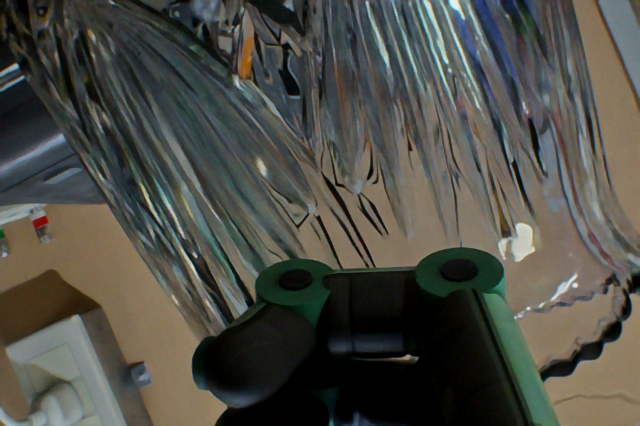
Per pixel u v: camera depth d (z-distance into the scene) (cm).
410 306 22.8
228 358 22.1
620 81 89.1
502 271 23.0
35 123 52.4
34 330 111.7
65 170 55.5
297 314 22.8
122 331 108.2
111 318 108.4
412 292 22.9
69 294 109.6
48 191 57.6
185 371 106.6
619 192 90.5
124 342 108.3
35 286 110.8
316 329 23.1
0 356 113.6
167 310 106.2
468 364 21.2
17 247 110.8
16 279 111.4
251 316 22.7
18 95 52.4
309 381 23.5
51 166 54.8
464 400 20.9
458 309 22.2
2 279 112.0
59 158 54.3
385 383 23.5
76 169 55.7
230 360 22.1
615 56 88.9
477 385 20.8
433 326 22.3
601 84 89.6
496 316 22.1
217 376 22.1
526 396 20.5
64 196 58.9
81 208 107.6
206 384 22.6
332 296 22.9
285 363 22.5
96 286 108.4
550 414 20.4
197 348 22.5
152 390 108.1
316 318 23.0
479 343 21.5
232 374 22.0
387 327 22.9
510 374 20.9
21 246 110.6
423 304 22.8
